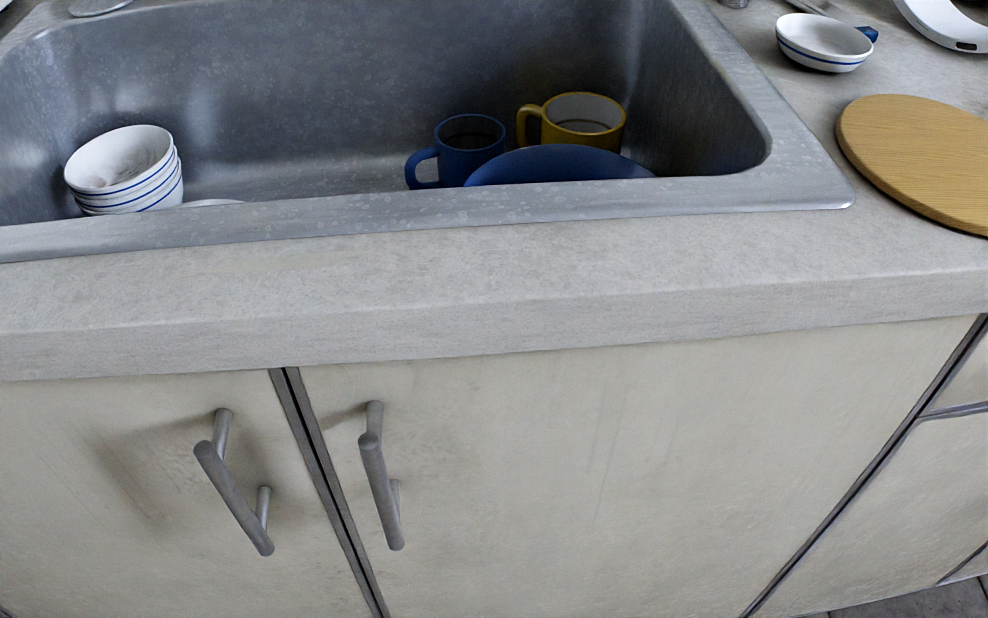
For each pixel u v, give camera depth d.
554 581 0.637
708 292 0.323
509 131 0.722
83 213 0.667
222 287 0.323
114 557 0.543
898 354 0.412
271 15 0.611
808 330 0.384
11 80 0.546
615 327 0.336
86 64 0.618
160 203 0.623
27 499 0.463
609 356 0.384
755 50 0.504
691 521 0.564
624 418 0.433
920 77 0.484
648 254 0.336
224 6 0.599
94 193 0.582
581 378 0.397
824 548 0.660
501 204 0.361
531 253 0.337
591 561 0.607
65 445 0.412
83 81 0.627
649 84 0.632
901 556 0.726
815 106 0.444
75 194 0.597
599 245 0.341
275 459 0.437
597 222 0.354
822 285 0.326
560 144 0.598
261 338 0.321
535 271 0.328
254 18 0.611
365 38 0.636
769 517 0.578
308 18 0.617
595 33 0.650
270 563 0.561
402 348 0.334
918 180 0.370
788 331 0.383
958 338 0.407
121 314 0.311
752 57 0.495
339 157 0.724
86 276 0.331
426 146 0.725
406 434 0.426
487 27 0.639
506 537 0.551
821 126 0.425
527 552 0.578
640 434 0.449
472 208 0.359
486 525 0.531
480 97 0.691
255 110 0.678
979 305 0.351
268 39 0.627
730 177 0.378
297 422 0.406
